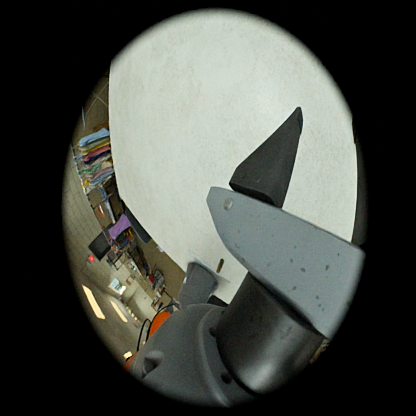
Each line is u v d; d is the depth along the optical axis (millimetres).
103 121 1538
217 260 534
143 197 622
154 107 315
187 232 542
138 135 413
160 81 259
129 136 448
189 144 330
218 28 134
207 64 197
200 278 576
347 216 179
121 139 496
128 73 272
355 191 144
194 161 350
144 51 207
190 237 550
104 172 924
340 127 122
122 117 412
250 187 63
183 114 291
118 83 315
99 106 1242
